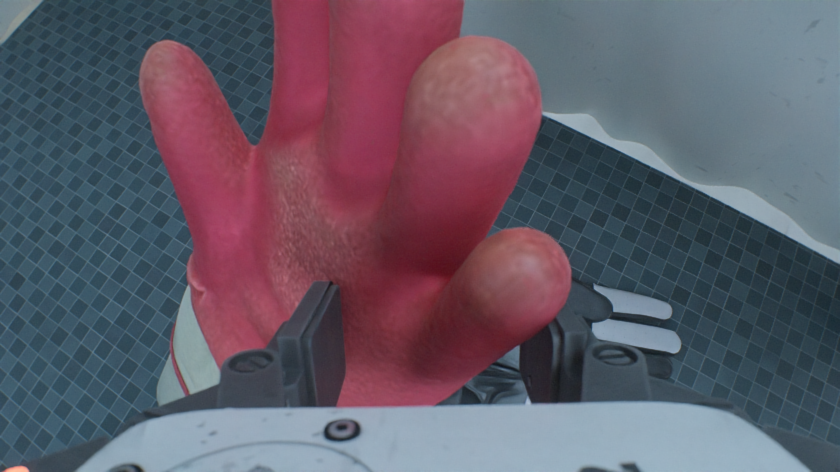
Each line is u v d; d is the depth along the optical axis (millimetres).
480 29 492
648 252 486
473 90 79
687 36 373
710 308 467
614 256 486
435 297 134
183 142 149
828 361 446
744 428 64
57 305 484
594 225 497
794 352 450
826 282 471
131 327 475
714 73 395
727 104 404
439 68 81
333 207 139
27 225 514
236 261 180
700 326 461
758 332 458
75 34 600
